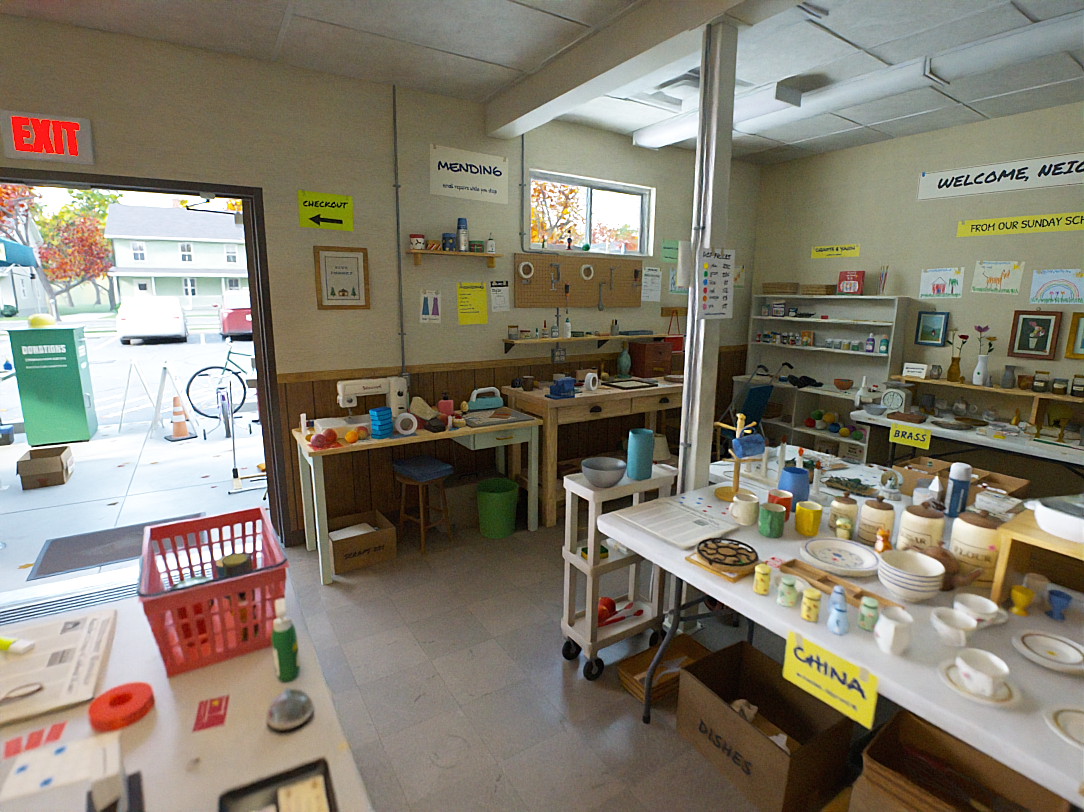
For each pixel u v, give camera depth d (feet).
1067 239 10.551
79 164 8.009
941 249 12.510
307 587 9.234
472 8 7.424
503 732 6.182
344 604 8.744
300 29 7.991
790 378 14.941
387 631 8.054
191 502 12.910
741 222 16.279
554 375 12.812
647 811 5.201
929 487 6.034
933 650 3.917
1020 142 11.014
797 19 7.014
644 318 14.807
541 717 6.416
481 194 11.640
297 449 10.496
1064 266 10.639
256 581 3.740
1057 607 4.250
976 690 3.436
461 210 11.471
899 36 7.963
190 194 9.010
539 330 13.045
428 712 6.471
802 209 15.355
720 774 5.620
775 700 6.174
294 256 9.888
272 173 9.457
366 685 6.909
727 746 5.519
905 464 7.410
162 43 8.286
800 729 5.912
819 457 8.544
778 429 16.726
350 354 10.743
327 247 10.101
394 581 9.485
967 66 8.201
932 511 5.214
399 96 10.384
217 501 13.005
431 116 10.784
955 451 11.572
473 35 8.223
